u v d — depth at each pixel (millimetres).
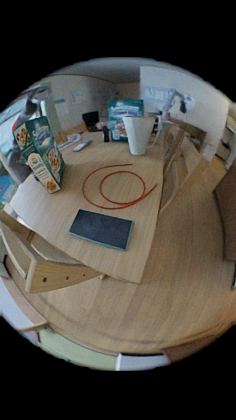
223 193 974
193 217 1056
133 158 405
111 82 1191
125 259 207
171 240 941
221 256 744
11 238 187
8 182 1464
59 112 955
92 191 310
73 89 656
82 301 652
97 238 223
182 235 956
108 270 195
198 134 1368
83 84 676
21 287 573
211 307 410
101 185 321
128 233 227
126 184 318
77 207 281
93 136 652
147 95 992
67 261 375
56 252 394
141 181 324
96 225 240
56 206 289
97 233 230
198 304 511
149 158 405
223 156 2138
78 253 215
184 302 577
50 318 442
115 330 473
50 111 707
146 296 680
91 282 765
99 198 294
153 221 250
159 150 458
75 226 240
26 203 312
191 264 784
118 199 289
